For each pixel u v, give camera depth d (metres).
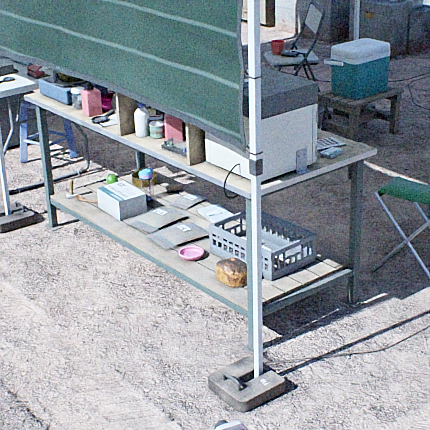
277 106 3.795
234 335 4.320
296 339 4.270
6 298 4.705
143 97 4.058
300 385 3.941
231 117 3.601
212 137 4.021
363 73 6.430
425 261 4.936
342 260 4.518
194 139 4.064
